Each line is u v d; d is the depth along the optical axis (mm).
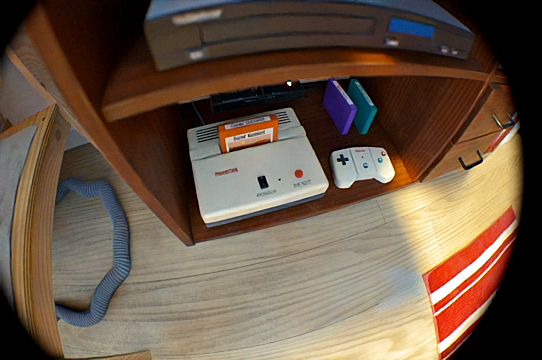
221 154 472
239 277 495
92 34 146
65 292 453
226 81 175
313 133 569
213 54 166
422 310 413
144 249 527
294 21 154
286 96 610
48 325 214
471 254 451
